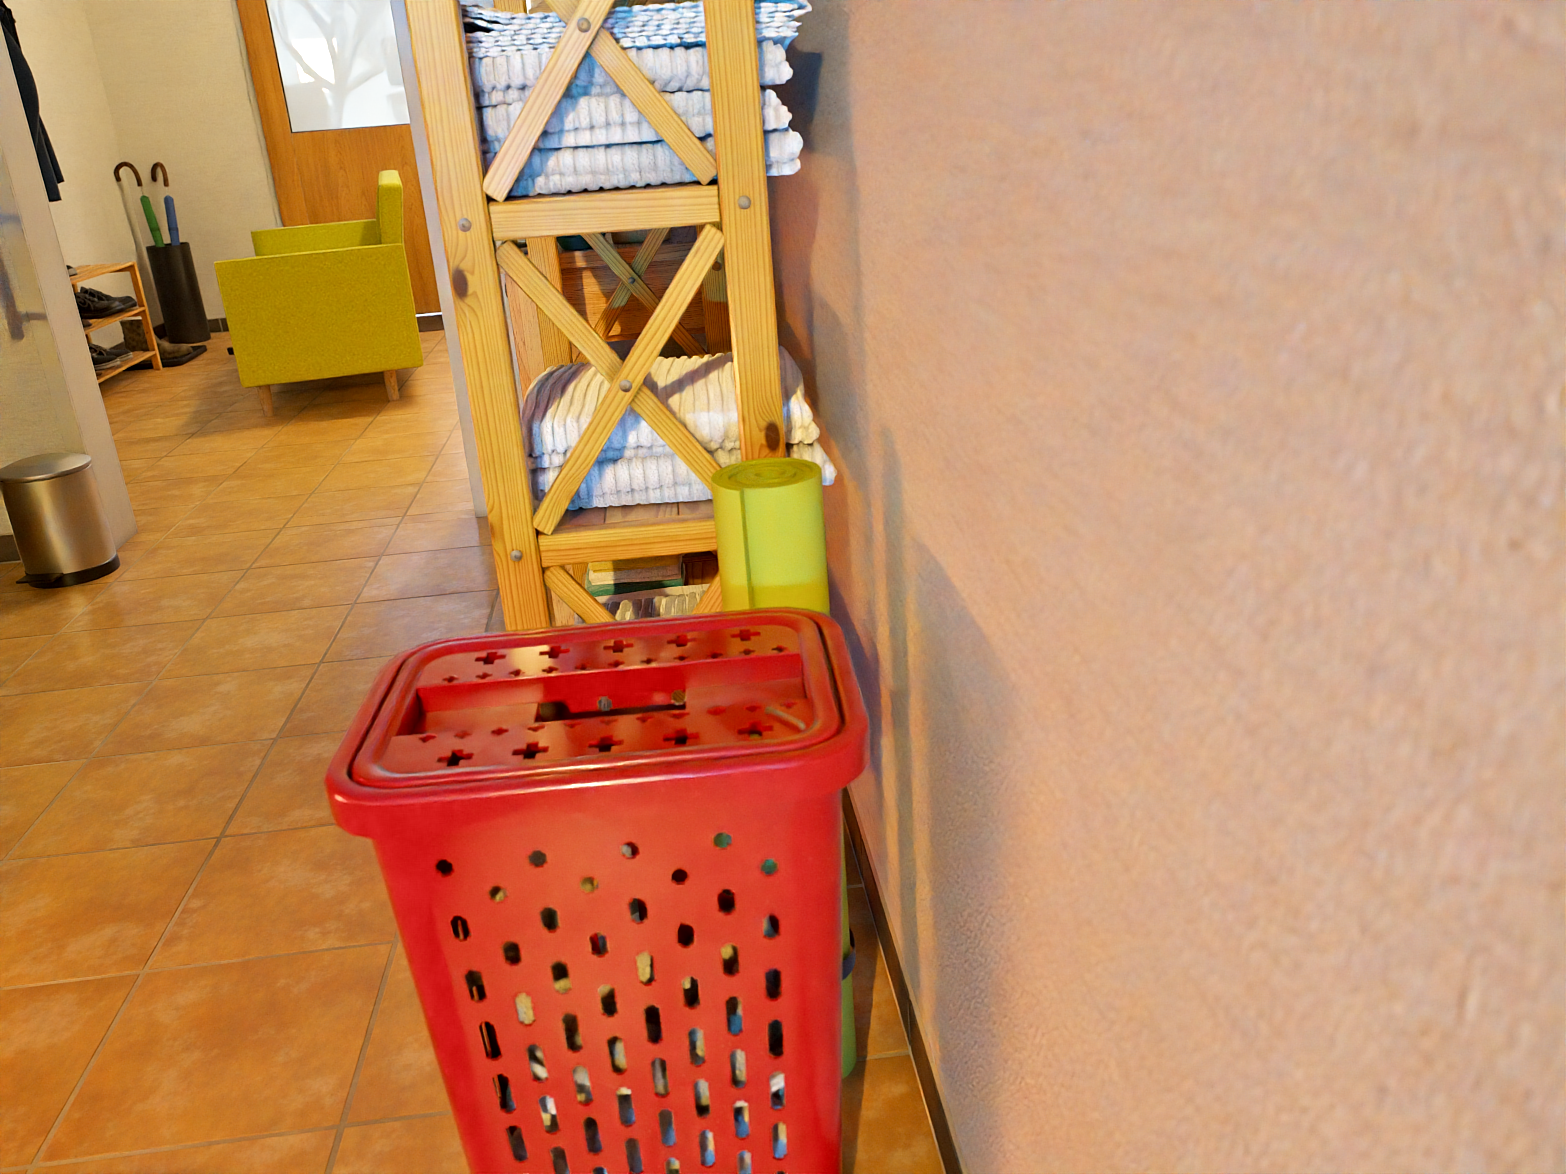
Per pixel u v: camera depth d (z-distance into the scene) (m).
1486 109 0.289
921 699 1.116
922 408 0.977
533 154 1.184
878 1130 1.274
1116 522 0.565
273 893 1.743
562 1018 1.024
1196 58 0.436
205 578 2.997
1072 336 0.599
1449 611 0.323
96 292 5.448
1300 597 0.401
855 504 1.413
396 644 2.539
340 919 1.676
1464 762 0.323
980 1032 1.002
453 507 3.397
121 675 2.490
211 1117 1.355
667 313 1.199
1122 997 0.627
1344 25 0.343
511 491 1.243
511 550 1.265
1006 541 0.762
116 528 3.259
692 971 0.916
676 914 0.894
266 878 1.780
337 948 1.619
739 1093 0.966
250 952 1.622
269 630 2.658
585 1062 0.943
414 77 2.905
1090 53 0.537
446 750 0.883
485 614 2.657
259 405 4.830
